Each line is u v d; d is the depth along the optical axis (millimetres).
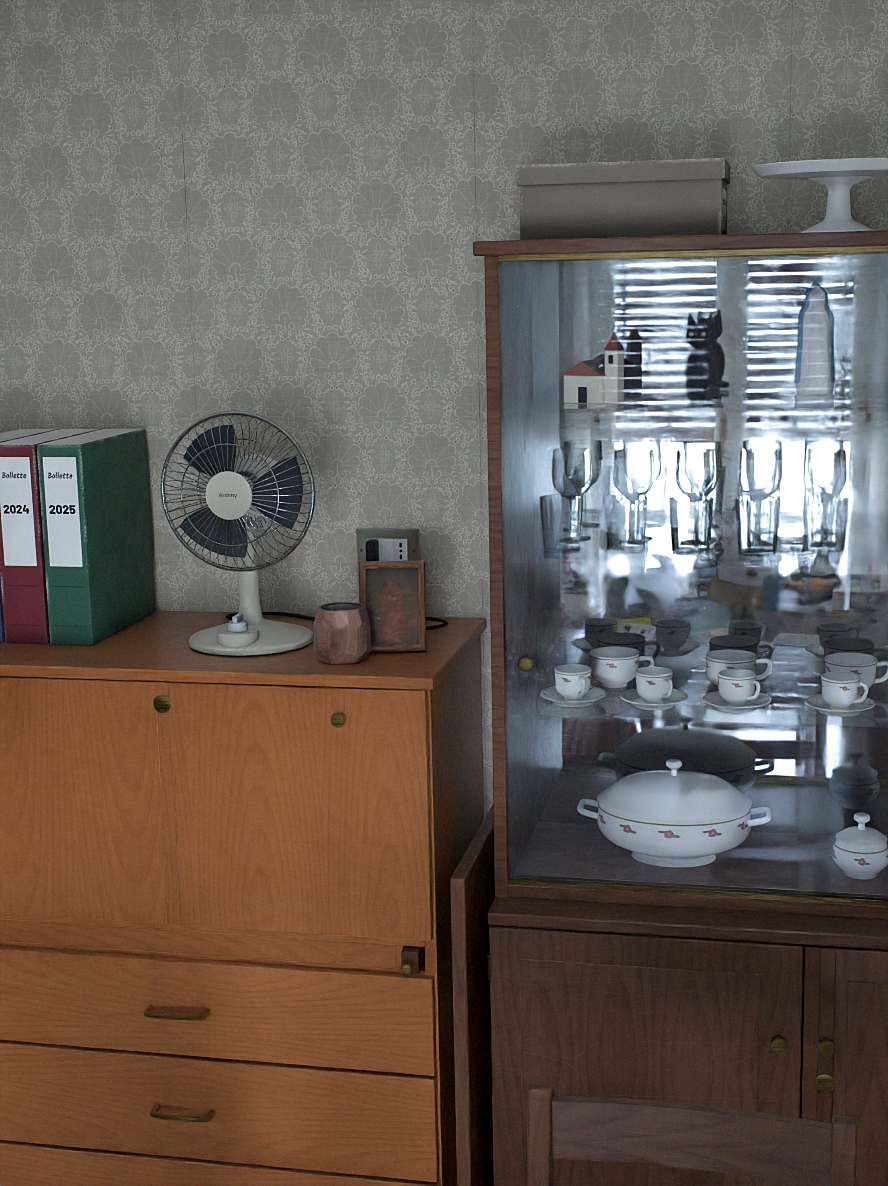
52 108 2981
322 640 2641
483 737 3036
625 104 2769
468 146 2837
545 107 2797
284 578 3059
